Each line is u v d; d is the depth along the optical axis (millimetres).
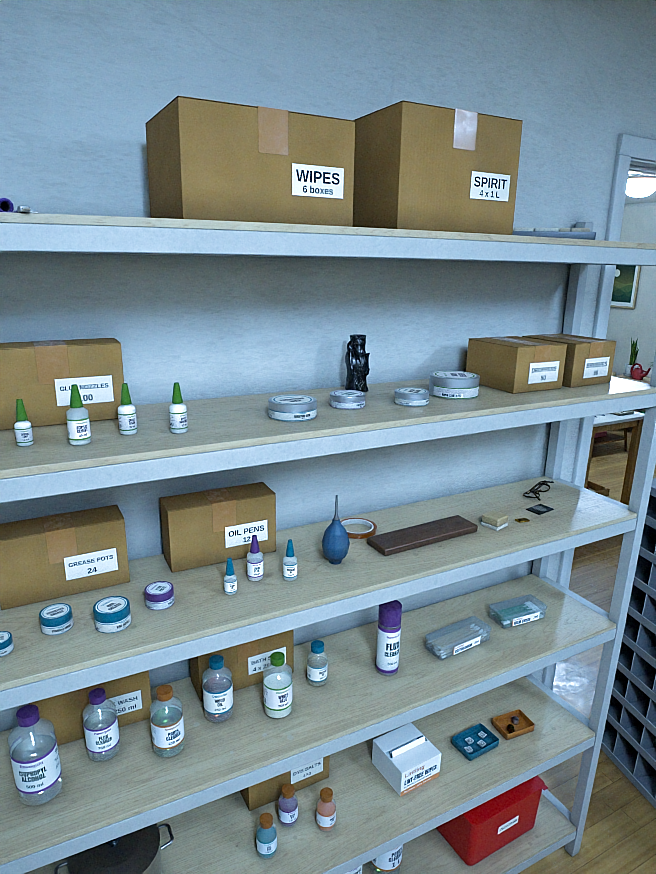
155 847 1199
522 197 1447
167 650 957
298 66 1118
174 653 964
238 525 1198
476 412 1136
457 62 1270
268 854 1295
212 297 1159
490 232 1095
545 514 1465
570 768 2141
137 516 1205
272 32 1080
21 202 969
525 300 1538
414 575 1173
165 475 878
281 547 1274
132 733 1179
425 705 1290
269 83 1102
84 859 1164
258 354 1235
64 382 976
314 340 1286
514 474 1691
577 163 1500
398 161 980
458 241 1011
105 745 1099
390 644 1337
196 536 1163
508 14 1296
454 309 1439
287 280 1222
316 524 1388
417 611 1618
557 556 1885
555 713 1748
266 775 1128
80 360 979
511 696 1817
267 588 1113
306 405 1032
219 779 1080
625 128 1546
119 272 1068
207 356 1185
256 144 860
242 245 842
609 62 1464
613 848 1838
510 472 1681
